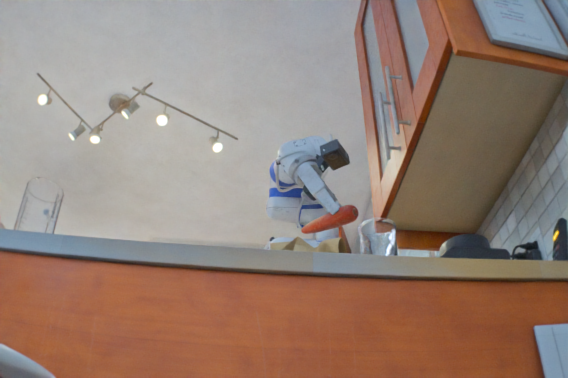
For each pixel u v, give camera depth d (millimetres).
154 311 813
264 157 3046
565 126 1178
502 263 910
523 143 1357
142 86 2604
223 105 2720
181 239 3755
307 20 2294
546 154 1273
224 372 770
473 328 845
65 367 741
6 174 3162
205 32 2344
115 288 827
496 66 1149
